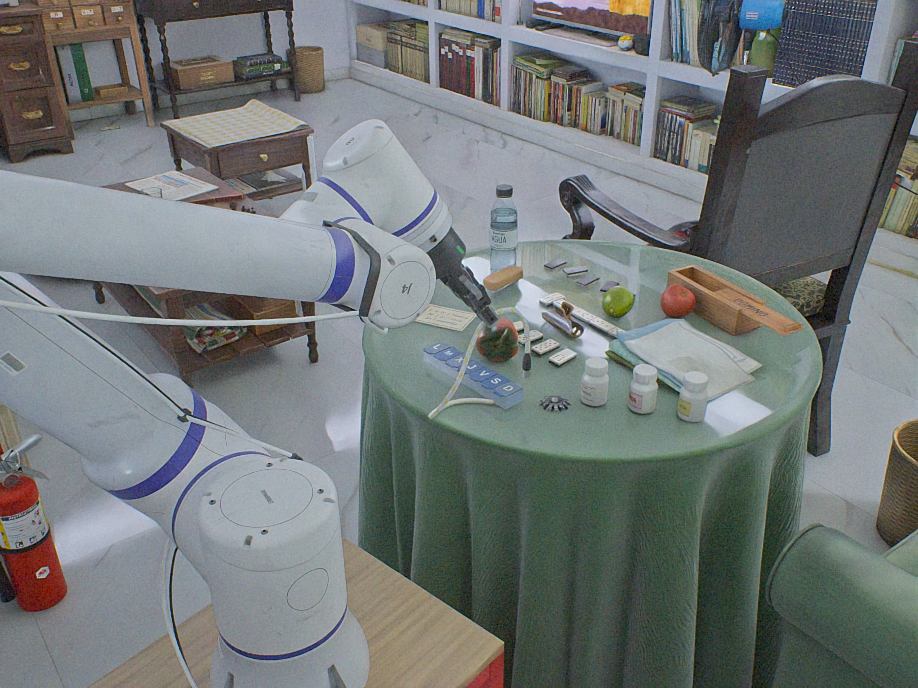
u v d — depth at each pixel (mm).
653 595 1419
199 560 1033
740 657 1547
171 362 2993
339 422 2675
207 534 972
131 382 1024
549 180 4554
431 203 1175
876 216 2185
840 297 2297
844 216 2138
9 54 4631
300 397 2797
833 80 1879
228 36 5924
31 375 927
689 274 1768
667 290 1670
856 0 3402
